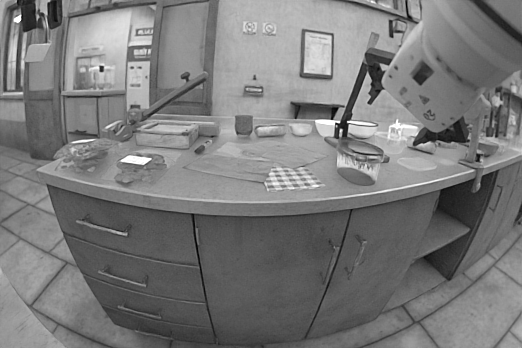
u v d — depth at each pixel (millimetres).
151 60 2059
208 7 1920
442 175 439
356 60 2365
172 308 419
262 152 654
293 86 2332
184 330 442
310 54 2273
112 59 3899
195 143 724
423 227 465
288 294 441
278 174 491
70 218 352
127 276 390
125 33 3855
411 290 634
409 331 481
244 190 406
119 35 3841
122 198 339
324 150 717
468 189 661
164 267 393
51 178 314
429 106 171
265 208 368
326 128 891
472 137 479
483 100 404
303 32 2232
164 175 435
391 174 483
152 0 2033
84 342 322
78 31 3658
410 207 441
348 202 386
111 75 3413
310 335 502
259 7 2173
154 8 4873
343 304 481
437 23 100
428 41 132
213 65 2012
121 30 3831
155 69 2066
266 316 452
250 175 479
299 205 374
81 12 1910
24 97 1717
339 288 460
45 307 362
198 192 379
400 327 523
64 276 607
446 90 139
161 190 365
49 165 346
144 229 375
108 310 408
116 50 3883
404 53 163
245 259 407
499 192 540
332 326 505
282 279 428
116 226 367
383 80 218
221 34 2176
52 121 1957
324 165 566
